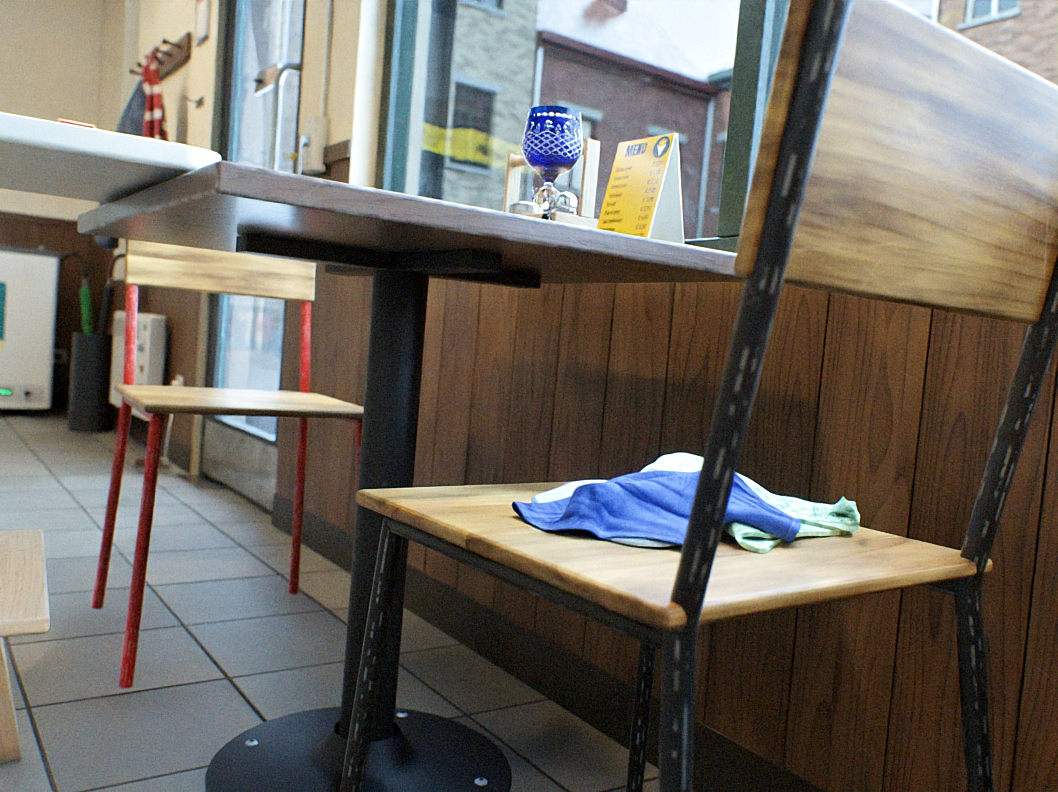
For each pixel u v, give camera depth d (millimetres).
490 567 702
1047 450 936
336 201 826
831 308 1152
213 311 3502
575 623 1554
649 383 1423
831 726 1131
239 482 3167
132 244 1814
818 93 488
